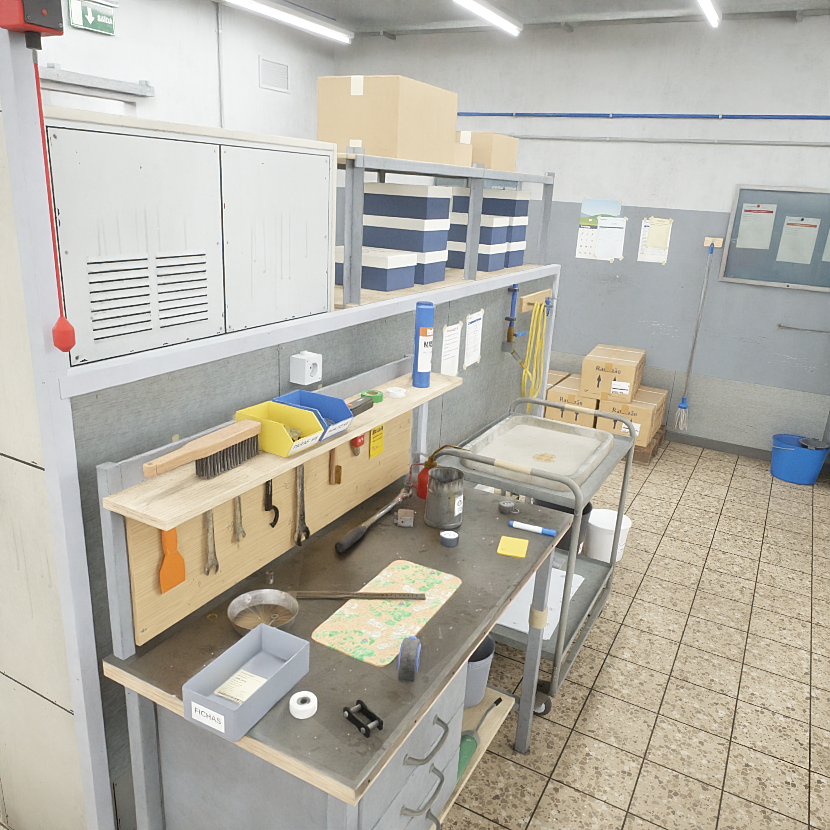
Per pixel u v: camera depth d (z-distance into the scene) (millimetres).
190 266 1550
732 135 4807
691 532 4027
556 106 5308
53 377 1221
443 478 2058
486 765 2318
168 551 1394
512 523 2027
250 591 1645
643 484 4659
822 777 2350
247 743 1233
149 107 4558
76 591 1353
